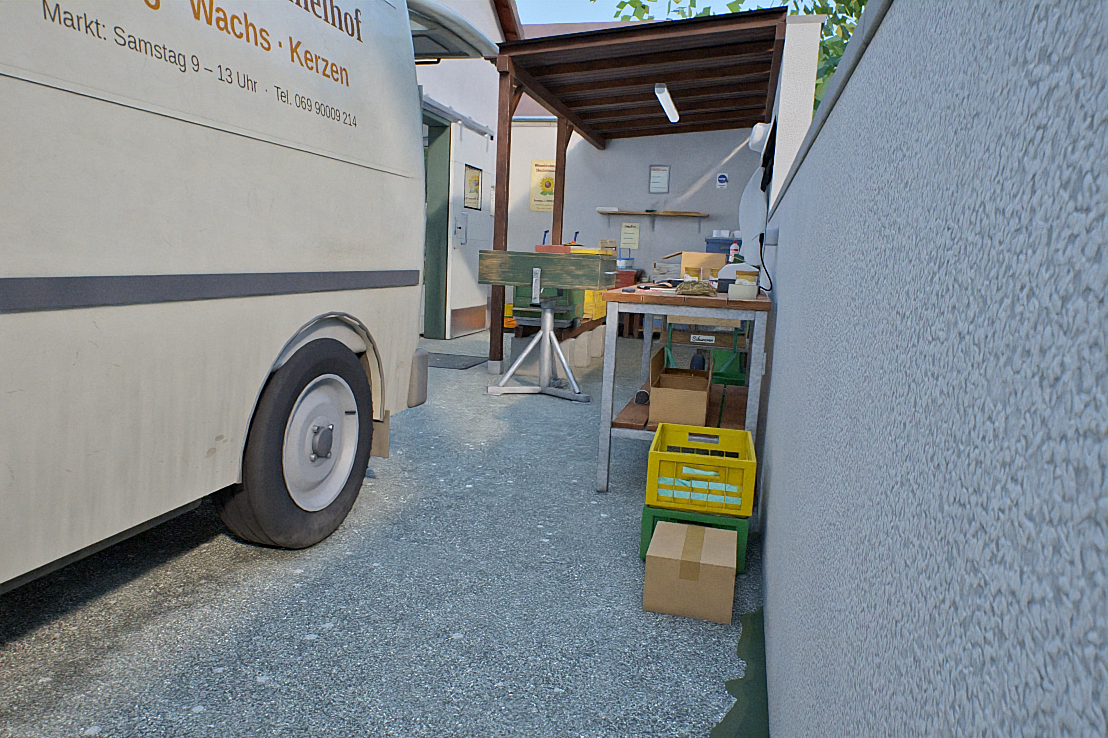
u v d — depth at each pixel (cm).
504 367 580.2
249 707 143.3
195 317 159.6
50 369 127.3
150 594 186.5
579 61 553.5
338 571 204.7
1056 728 26.2
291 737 135.2
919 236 53.8
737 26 468.8
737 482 210.9
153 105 143.0
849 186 95.0
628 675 160.5
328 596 189.9
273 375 196.3
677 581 187.1
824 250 118.8
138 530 161.7
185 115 151.2
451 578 203.7
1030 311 31.9
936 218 49.4
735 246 760.4
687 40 514.2
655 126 820.6
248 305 176.3
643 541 219.2
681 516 215.2
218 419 171.8
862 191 83.5
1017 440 32.1
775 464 195.2
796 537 123.6
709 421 290.8
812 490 106.6
